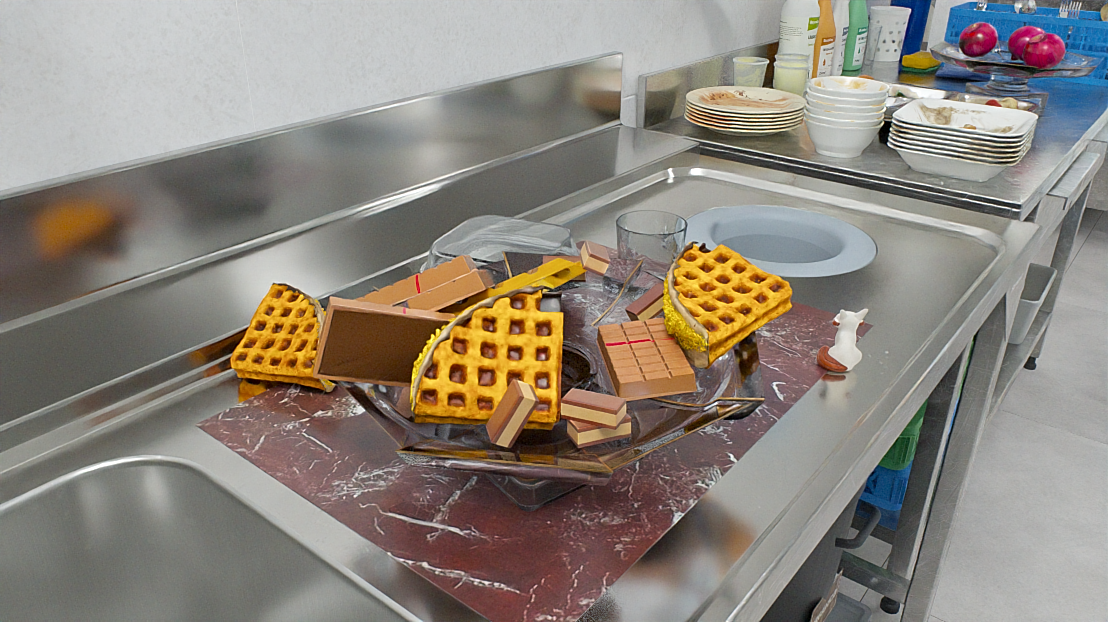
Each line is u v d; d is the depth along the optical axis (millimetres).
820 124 1430
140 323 839
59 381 741
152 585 745
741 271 700
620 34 1519
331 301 580
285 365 775
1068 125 1683
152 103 893
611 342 675
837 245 1158
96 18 825
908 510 1569
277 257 989
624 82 1572
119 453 702
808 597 1242
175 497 709
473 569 583
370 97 1119
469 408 565
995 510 1964
